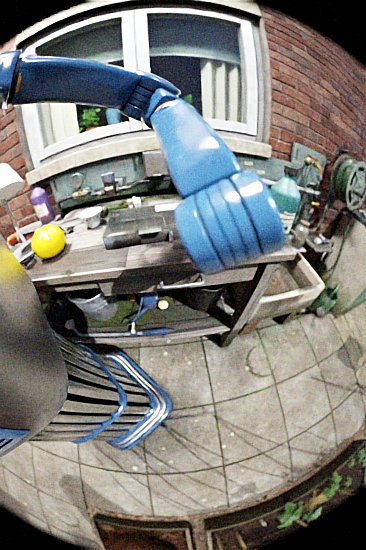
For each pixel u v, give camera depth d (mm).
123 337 815
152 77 118
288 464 333
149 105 151
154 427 594
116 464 474
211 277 489
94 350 1039
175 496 312
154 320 884
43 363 123
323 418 481
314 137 464
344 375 633
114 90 121
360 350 709
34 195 538
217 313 892
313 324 1030
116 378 494
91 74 77
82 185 653
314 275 816
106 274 386
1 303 96
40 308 214
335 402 520
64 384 148
